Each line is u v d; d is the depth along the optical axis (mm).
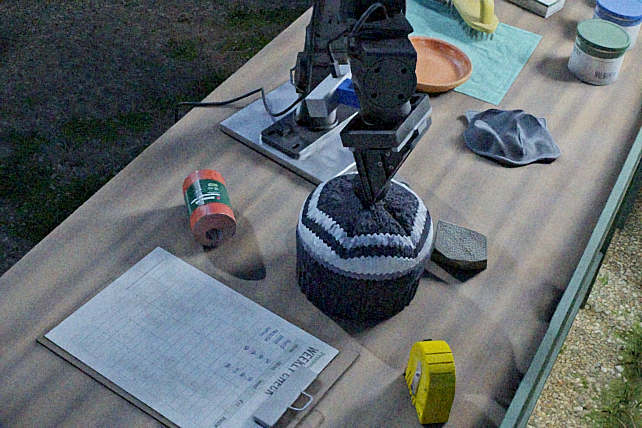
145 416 1134
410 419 1169
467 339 1276
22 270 1288
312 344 1237
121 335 1217
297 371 1193
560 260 1408
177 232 1373
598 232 1338
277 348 1227
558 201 1510
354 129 1169
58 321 1225
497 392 1213
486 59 1800
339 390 1192
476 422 1175
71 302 1255
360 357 1235
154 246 1343
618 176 1441
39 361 1178
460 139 1605
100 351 1194
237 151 1523
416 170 1532
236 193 1448
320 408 1169
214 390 1167
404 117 1143
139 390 1156
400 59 1034
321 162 1500
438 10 1920
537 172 1560
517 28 1899
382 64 1034
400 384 1209
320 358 1222
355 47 1078
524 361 1256
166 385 1166
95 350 1194
